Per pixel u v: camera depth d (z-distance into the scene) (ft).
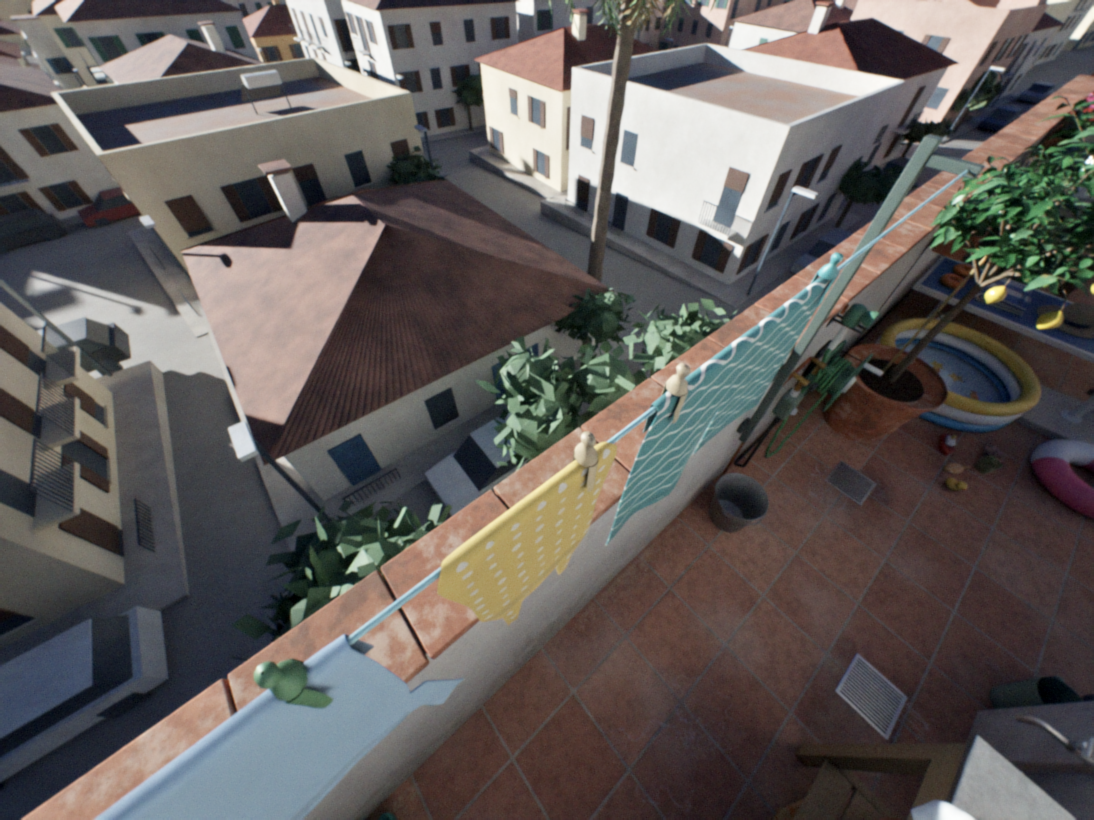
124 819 0.718
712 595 6.074
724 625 5.814
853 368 6.306
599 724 5.066
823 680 5.407
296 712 0.904
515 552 1.258
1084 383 9.127
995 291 4.989
